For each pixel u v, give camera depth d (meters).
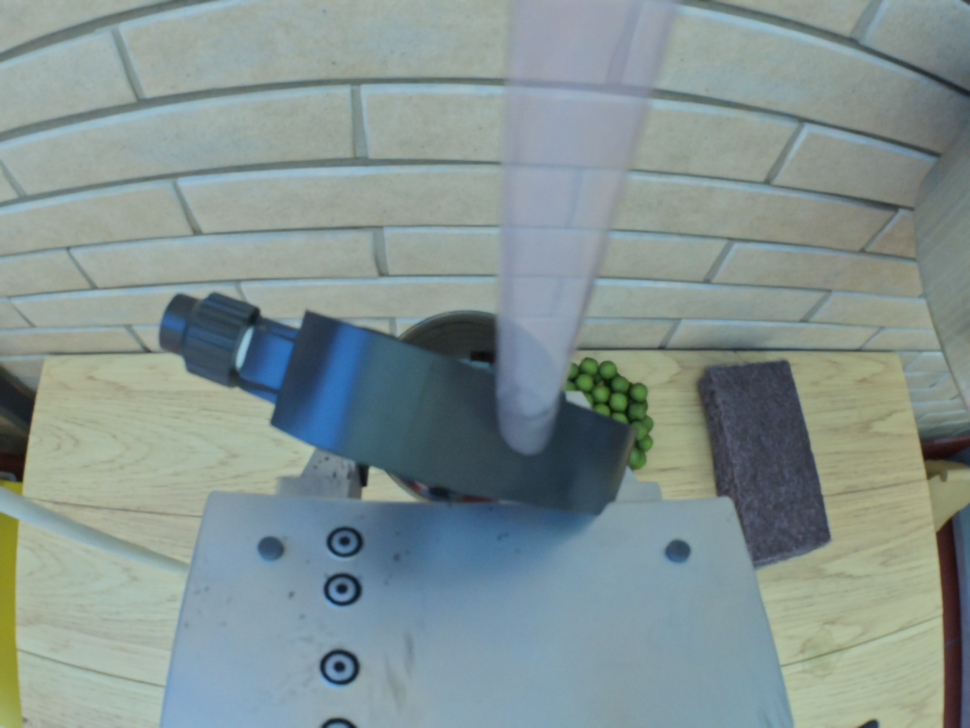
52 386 0.520
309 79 0.281
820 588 0.507
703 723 0.101
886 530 0.534
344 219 0.394
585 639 0.116
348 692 0.103
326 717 0.099
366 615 0.117
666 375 0.583
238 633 0.109
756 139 0.330
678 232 0.422
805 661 0.477
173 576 0.465
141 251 0.400
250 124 0.305
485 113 0.314
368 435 0.103
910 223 0.399
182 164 0.325
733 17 0.251
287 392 0.107
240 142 0.317
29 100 0.245
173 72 0.259
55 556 0.452
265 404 0.538
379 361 0.104
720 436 0.524
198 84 0.270
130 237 0.383
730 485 0.506
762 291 0.504
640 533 0.137
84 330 0.501
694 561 0.131
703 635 0.117
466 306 0.512
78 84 0.248
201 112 0.289
